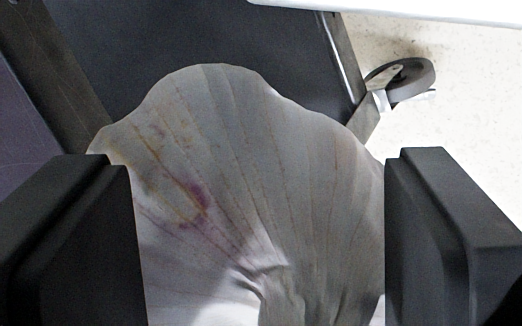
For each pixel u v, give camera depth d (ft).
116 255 0.263
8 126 1.945
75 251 0.213
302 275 0.311
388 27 3.945
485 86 4.038
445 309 0.203
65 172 0.254
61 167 0.260
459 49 3.936
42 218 0.208
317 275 0.313
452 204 0.231
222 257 0.317
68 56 1.910
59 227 0.214
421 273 0.236
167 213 0.315
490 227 0.211
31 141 1.961
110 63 3.687
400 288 0.284
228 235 0.319
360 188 0.351
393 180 0.287
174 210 0.316
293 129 0.352
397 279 0.291
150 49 3.584
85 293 0.221
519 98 4.039
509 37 3.835
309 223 0.325
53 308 0.191
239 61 3.518
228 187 0.322
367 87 3.738
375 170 0.375
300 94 3.560
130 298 0.282
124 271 0.274
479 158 4.334
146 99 0.354
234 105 0.338
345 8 0.716
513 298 0.202
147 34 3.535
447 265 0.202
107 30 3.570
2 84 1.860
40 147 1.968
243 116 0.338
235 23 3.396
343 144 0.359
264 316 0.304
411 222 0.250
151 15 3.465
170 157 0.323
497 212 0.224
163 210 0.315
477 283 0.198
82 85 1.948
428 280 0.225
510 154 4.272
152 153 0.322
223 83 0.346
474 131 4.228
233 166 0.326
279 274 0.312
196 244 0.317
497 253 0.197
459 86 4.071
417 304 0.247
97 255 0.237
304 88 3.534
